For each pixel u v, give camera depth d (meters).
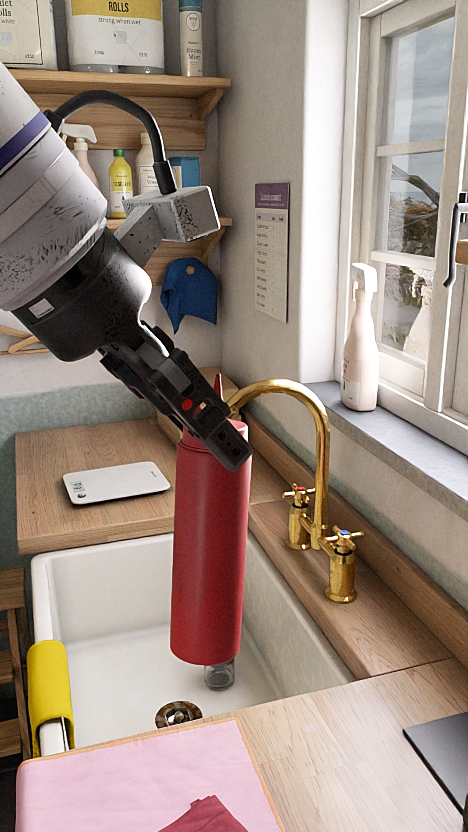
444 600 0.982
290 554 1.247
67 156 0.354
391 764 0.788
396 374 1.286
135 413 2.014
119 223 1.623
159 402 0.411
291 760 0.795
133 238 0.395
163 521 1.399
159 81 1.555
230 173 1.774
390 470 1.128
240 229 1.744
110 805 0.738
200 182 1.710
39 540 1.328
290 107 1.362
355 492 1.263
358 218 1.354
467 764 0.780
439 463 1.035
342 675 0.997
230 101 1.713
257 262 1.629
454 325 1.084
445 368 1.104
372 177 1.296
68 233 0.345
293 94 1.341
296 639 1.155
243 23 1.566
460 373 1.094
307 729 0.841
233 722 0.852
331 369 1.490
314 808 0.733
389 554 1.123
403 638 1.010
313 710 0.872
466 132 0.989
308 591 1.133
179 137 1.797
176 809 0.733
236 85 1.657
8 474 1.953
